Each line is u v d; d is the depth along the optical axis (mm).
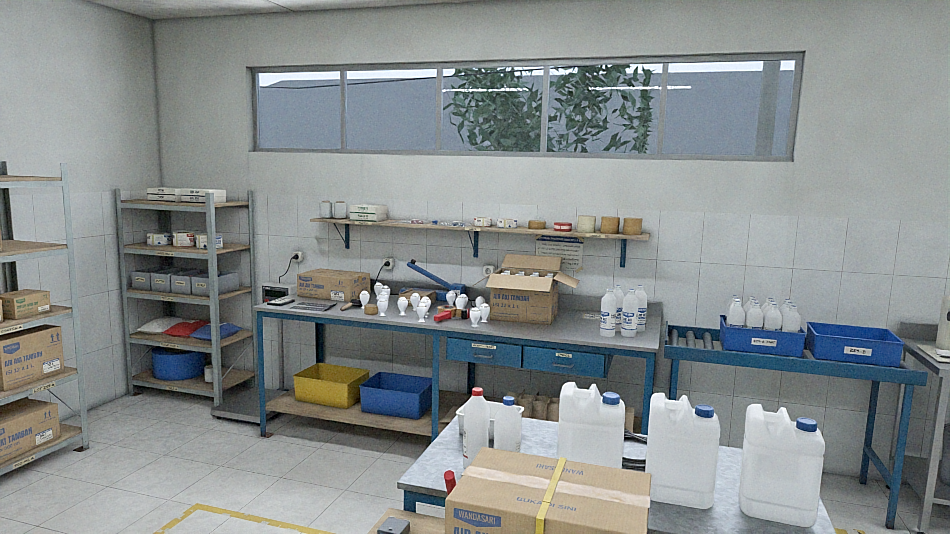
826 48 3423
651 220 3830
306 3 4107
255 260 4735
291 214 4582
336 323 3760
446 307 3763
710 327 3818
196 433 4073
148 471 3563
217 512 3164
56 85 4012
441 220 4239
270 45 4433
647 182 3804
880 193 3446
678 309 3859
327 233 4516
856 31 3370
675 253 3816
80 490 3343
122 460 3686
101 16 4286
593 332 3482
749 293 3723
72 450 3796
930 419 3534
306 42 4346
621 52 3741
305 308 3891
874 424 3624
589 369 3319
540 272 3859
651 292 3893
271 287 4566
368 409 3951
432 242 4282
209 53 4592
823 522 1727
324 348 4665
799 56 3528
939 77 3289
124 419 4265
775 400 3767
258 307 3893
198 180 4784
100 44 4294
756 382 3784
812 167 3527
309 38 4335
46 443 3590
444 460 2037
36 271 3974
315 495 3349
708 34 3586
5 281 3792
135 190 4661
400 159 4264
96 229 4368
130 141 4587
